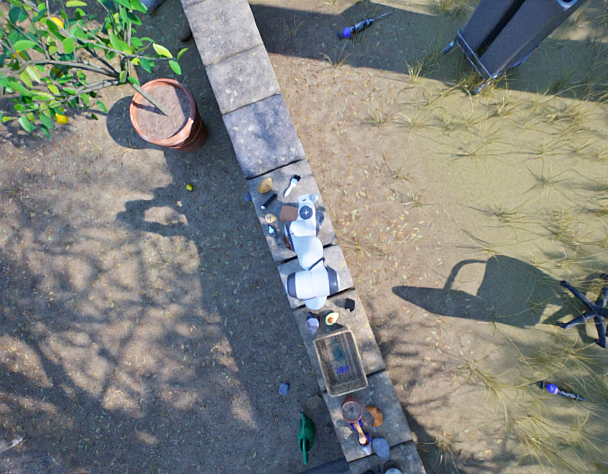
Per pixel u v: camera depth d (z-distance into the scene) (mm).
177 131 2112
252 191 1732
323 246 1770
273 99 1757
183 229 2476
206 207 2474
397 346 2341
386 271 2378
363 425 1599
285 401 2360
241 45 1785
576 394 2169
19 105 1367
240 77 1774
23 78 1043
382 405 1631
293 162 1783
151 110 2130
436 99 2401
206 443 2369
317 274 993
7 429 2449
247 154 1746
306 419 2255
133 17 1234
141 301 2456
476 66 2313
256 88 1765
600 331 2198
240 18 1795
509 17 2016
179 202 2489
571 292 2250
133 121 2079
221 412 2375
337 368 1646
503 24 2077
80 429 2421
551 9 1622
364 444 1611
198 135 2303
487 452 2266
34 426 2442
